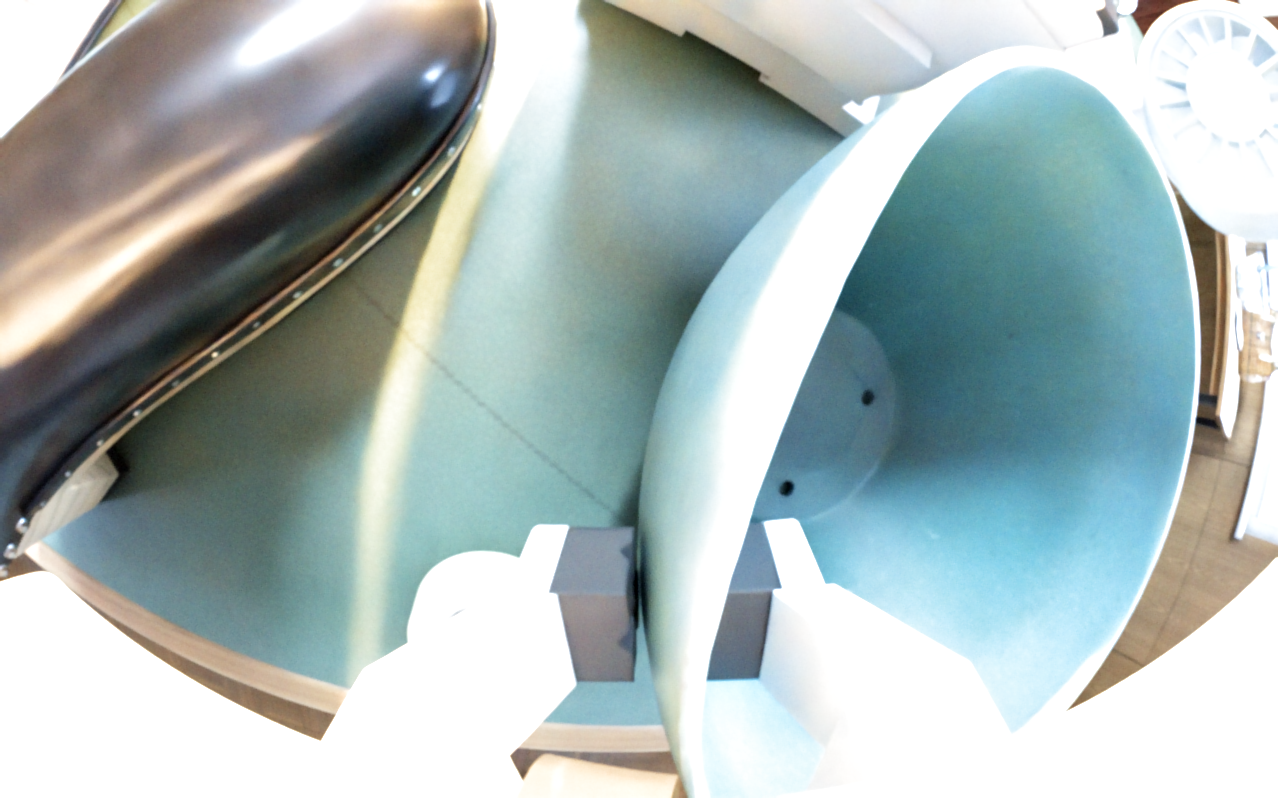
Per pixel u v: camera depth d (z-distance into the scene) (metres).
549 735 0.173
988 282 0.138
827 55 0.118
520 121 0.140
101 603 0.106
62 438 0.052
